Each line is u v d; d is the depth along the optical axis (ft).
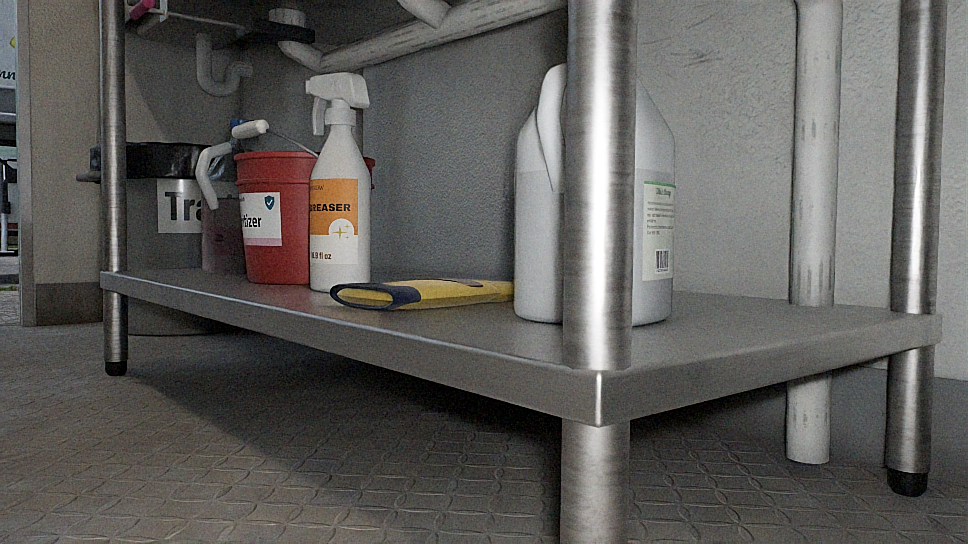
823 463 2.569
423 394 3.590
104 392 3.564
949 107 2.357
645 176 1.785
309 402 3.400
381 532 1.945
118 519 2.014
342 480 2.346
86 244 6.136
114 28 3.870
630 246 1.271
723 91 2.983
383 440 2.797
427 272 4.122
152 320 5.402
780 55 2.792
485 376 1.451
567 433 1.290
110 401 3.380
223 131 6.840
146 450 2.641
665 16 3.194
